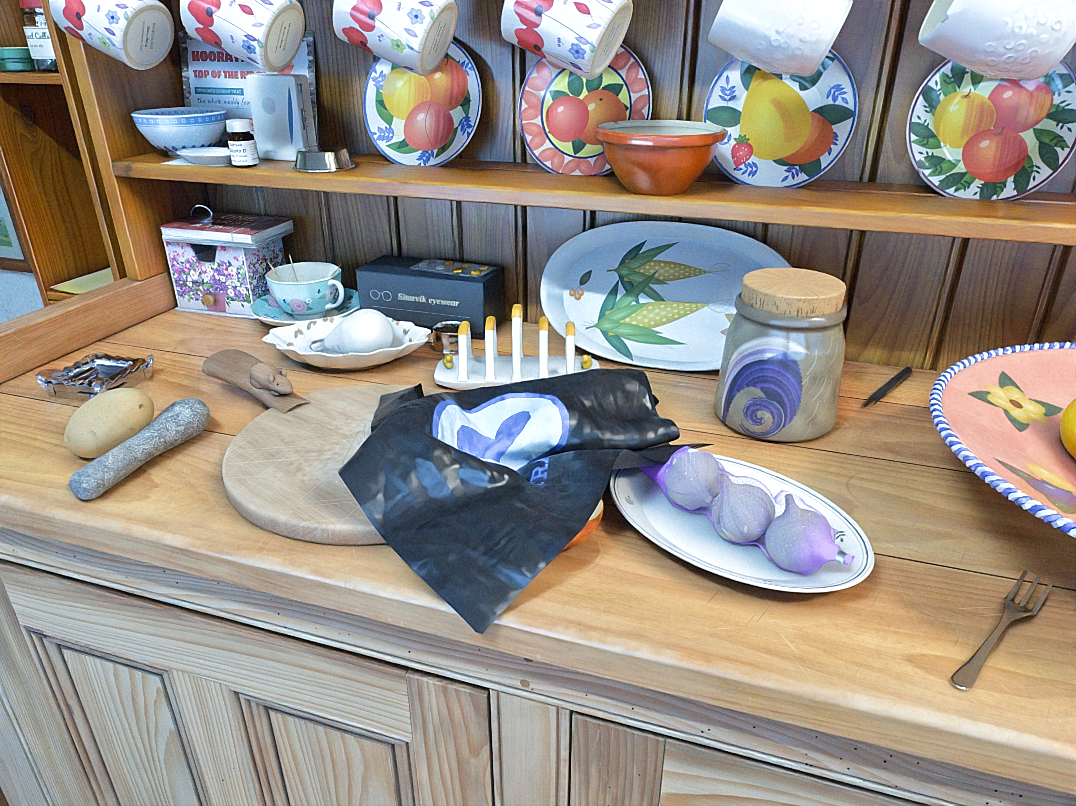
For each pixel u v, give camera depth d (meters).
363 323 0.896
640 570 0.583
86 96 0.943
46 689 0.834
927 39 0.616
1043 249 0.822
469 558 0.555
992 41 0.590
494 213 1.004
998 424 0.619
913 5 0.766
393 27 0.731
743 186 0.824
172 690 0.759
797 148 0.830
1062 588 0.565
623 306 0.953
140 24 0.846
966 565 0.588
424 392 0.815
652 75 0.871
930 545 0.610
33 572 0.745
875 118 0.819
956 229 0.702
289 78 0.925
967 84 0.773
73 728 0.862
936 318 0.887
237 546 0.610
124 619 0.727
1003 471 0.535
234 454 0.699
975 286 0.859
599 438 0.670
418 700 0.639
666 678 0.512
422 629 0.568
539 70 0.889
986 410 0.633
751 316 0.728
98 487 0.660
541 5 0.681
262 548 0.607
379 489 0.593
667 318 0.937
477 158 0.979
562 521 0.572
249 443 0.717
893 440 0.763
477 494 0.605
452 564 0.555
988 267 0.847
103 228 1.052
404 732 0.664
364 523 0.603
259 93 0.948
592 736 0.590
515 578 0.544
